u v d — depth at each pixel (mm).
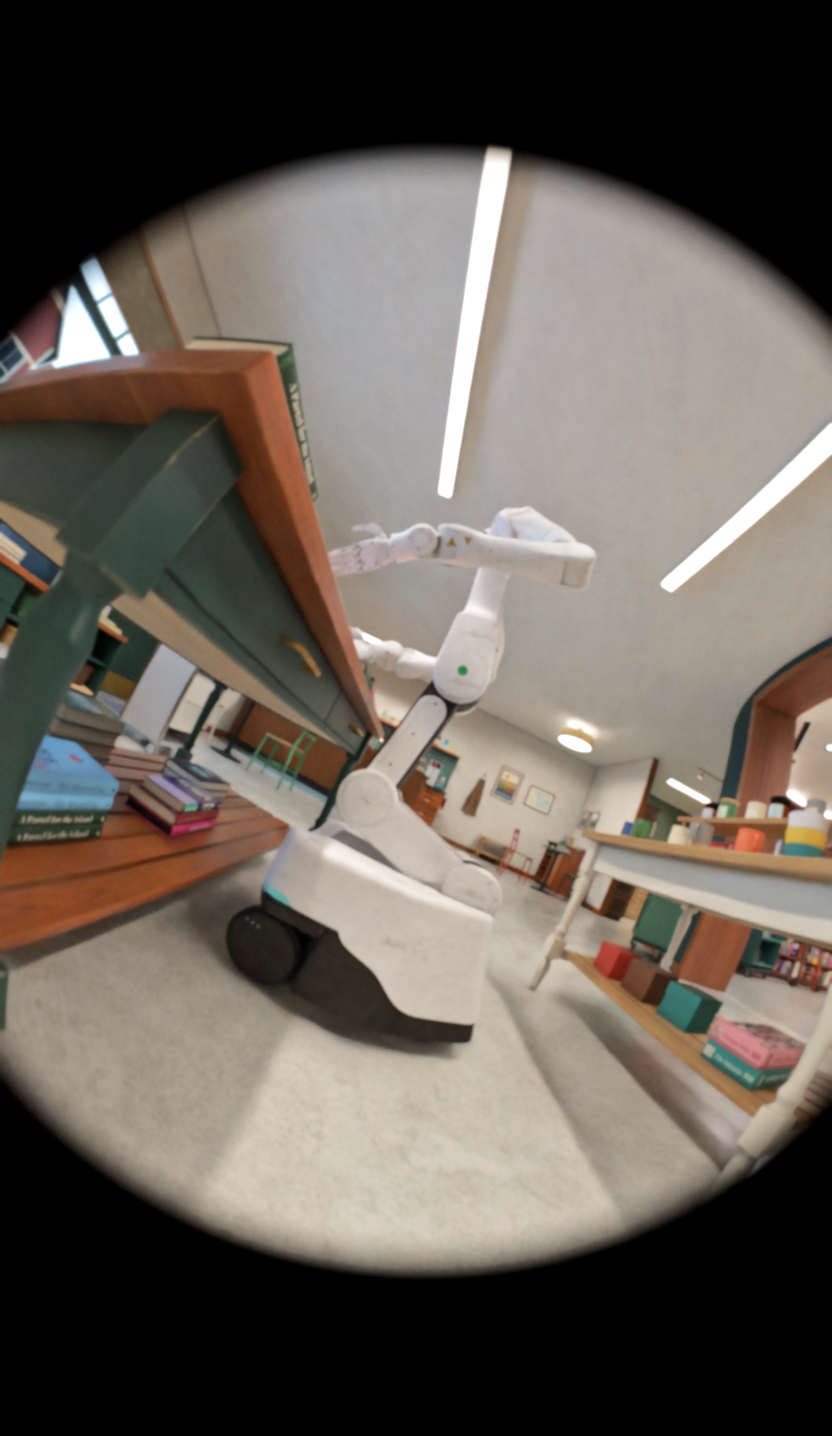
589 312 1077
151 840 645
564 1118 497
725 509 1677
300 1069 459
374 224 889
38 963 310
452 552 835
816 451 951
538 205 631
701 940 2268
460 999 693
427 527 817
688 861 891
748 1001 1812
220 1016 492
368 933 679
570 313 1125
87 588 178
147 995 429
